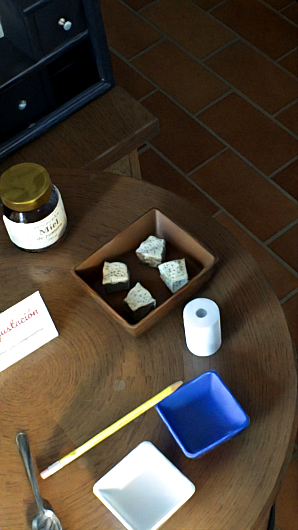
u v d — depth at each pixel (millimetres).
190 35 2670
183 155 2417
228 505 924
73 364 1033
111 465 961
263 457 949
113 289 1070
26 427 995
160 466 939
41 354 1044
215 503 927
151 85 2572
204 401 986
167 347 1033
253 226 2265
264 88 2522
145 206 1149
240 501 925
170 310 1047
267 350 1018
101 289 1080
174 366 1019
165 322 1052
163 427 979
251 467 944
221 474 943
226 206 2307
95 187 1174
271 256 2209
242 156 2397
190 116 2494
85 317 1066
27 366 1037
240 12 2705
